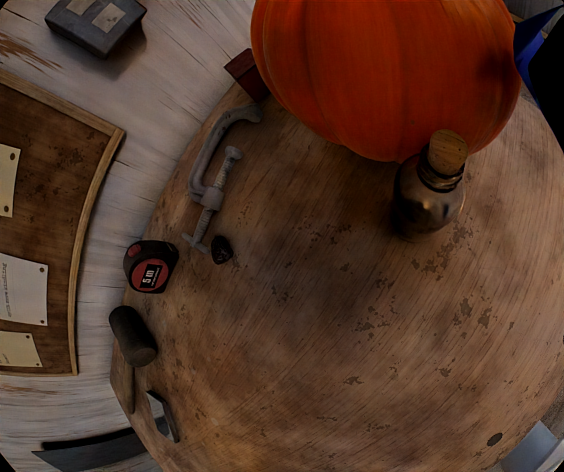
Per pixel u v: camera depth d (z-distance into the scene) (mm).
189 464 177
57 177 156
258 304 184
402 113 66
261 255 193
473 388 81
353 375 133
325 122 104
